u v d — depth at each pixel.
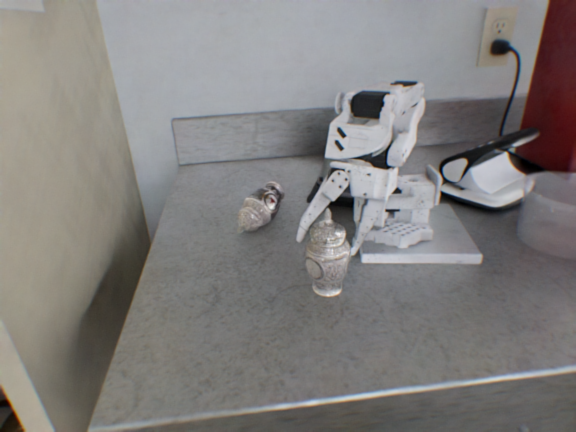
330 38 0.819
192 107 0.850
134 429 0.329
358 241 0.447
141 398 0.350
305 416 0.345
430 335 0.400
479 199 0.630
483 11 0.828
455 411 0.365
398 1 0.802
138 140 0.869
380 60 0.849
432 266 0.503
